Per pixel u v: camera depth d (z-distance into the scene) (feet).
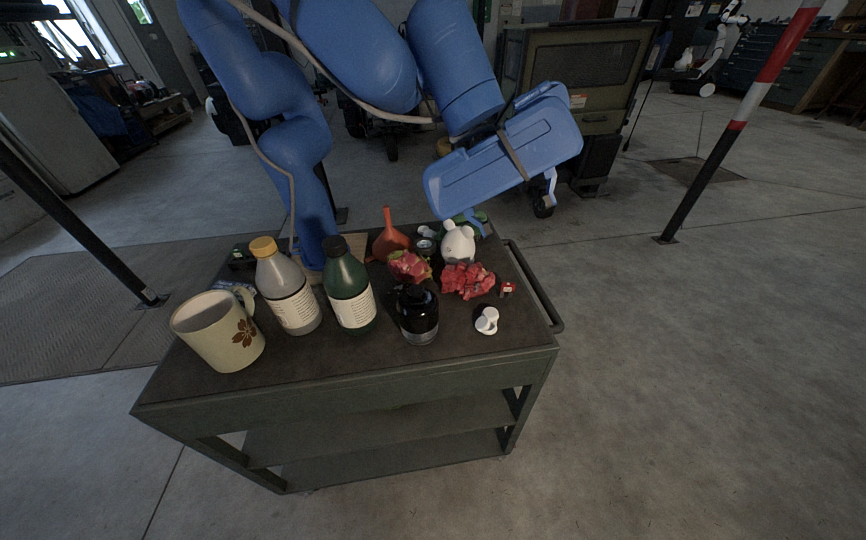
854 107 11.982
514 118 1.098
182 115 15.894
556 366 4.531
